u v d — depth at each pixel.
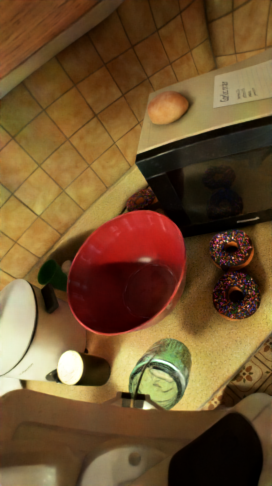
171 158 0.380
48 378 0.464
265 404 0.054
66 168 0.615
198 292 0.504
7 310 0.440
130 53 0.535
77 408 0.131
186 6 0.551
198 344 0.439
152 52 0.567
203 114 0.388
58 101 0.503
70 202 0.676
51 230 0.680
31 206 0.604
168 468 0.053
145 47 0.547
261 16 0.512
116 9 0.462
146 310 0.532
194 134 0.366
